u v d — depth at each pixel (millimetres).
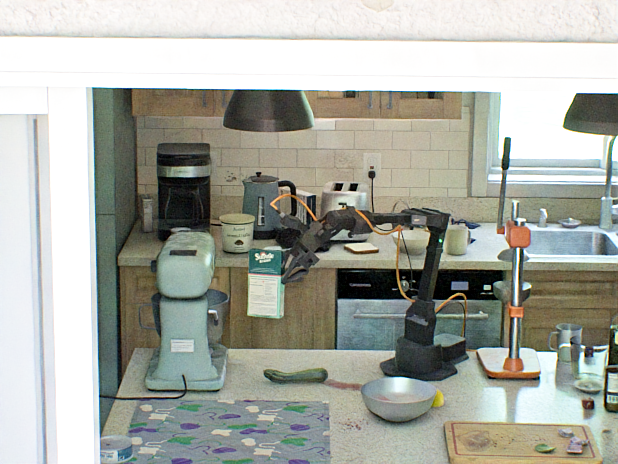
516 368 4166
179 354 4014
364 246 5602
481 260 5472
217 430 3760
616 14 1951
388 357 4353
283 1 1948
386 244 5695
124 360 5594
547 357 4370
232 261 5466
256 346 5567
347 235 5680
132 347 5562
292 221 3937
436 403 3945
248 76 1957
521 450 3601
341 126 6005
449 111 5667
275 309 3967
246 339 5554
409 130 6008
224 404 3946
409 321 4226
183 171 5611
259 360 4313
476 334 5555
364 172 6041
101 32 1957
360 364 4288
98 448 2183
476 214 6070
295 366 4264
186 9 1951
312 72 1956
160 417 3846
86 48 1950
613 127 3701
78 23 1955
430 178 6050
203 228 5697
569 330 4369
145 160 6036
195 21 1954
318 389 4074
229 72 1956
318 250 5562
